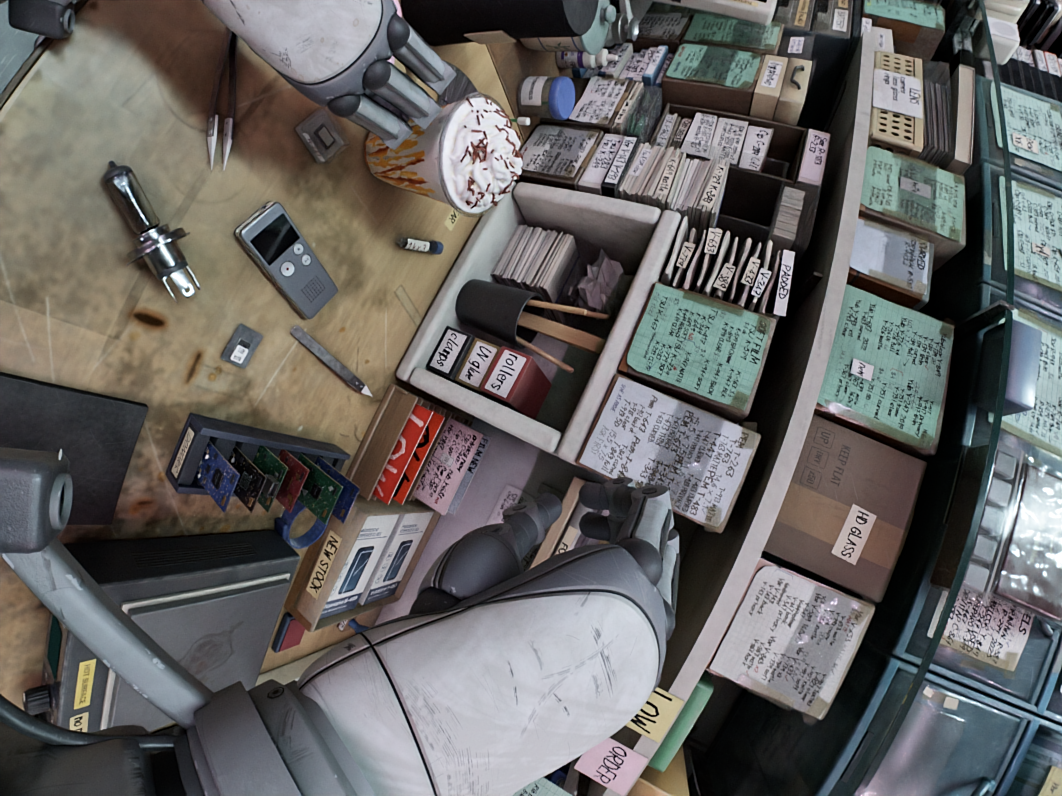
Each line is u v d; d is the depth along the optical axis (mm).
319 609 403
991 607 213
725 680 459
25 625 169
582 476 612
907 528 264
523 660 83
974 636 213
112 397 201
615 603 97
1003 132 258
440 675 76
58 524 50
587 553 110
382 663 77
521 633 86
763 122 436
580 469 617
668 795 256
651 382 367
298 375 342
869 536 275
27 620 170
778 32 426
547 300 529
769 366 479
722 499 312
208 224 223
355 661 77
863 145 339
